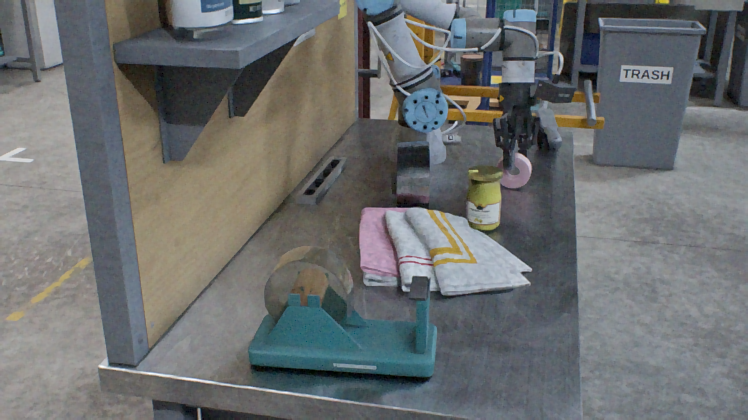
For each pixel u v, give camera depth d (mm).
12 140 4720
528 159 1578
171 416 1060
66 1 823
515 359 1004
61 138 4757
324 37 1683
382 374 966
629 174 4156
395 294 1165
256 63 1183
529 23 1499
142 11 930
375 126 1986
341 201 1510
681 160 4369
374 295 1162
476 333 1062
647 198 3834
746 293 2935
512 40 1502
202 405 975
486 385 951
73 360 2520
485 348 1028
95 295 2922
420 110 1538
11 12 6408
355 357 964
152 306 1018
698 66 5727
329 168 1680
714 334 2666
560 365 991
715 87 5970
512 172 1664
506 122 1506
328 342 977
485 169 1358
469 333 1062
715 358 2530
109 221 915
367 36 3371
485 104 4332
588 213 3658
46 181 4059
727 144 4642
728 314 2791
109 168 889
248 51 870
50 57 6577
